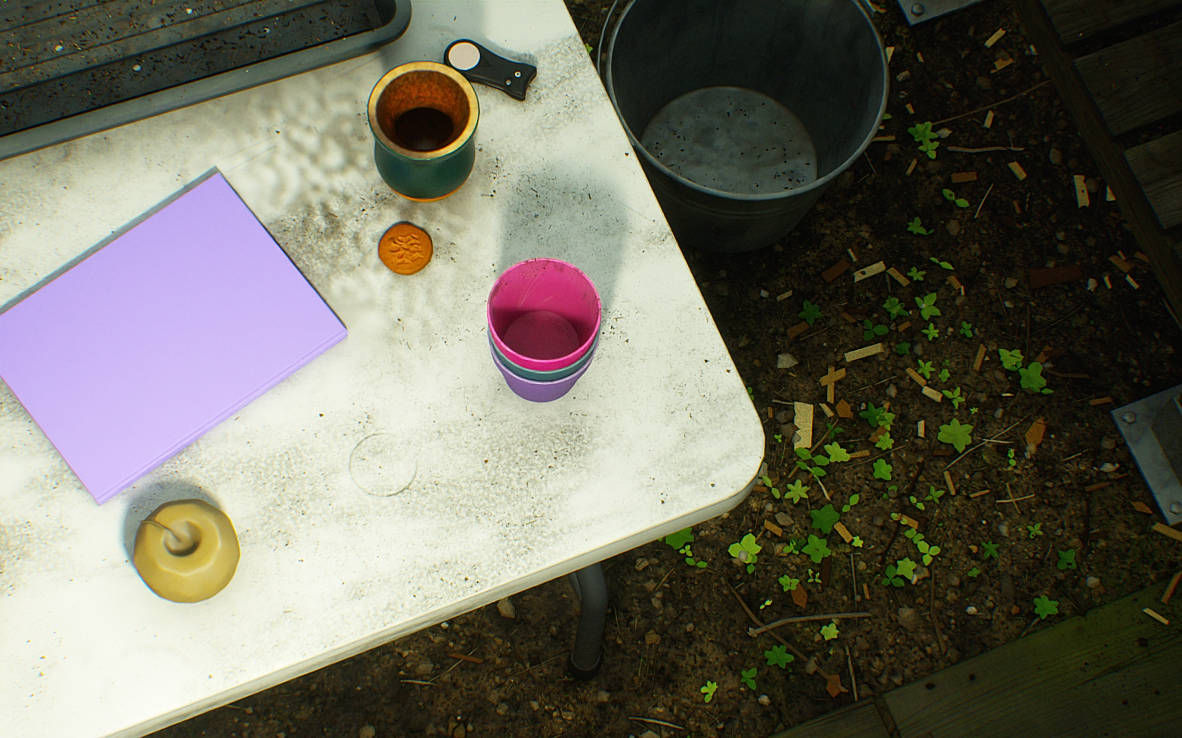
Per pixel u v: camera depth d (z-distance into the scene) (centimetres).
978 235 293.1
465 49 214.4
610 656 274.5
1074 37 272.9
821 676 274.8
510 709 272.2
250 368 204.1
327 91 214.0
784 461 283.0
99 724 194.8
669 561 278.4
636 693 273.2
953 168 296.0
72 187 210.0
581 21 300.7
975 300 290.5
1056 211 294.7
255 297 206.2
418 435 203.8
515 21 216.9
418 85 204.0
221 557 193.8
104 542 199.8
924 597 278.3
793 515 280.9
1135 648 277.1
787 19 284.4
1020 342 288.8
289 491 201.8
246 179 210.9
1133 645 277.2
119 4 215.5
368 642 200.0
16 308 205.1
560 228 210.5
